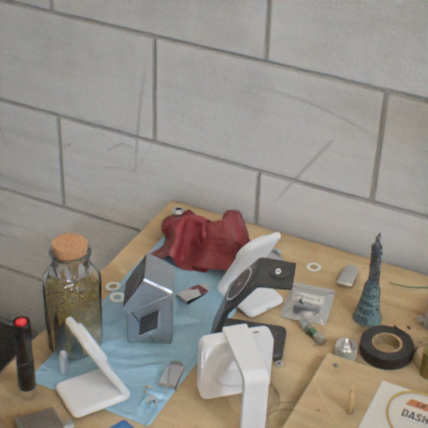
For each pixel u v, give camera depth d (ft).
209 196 5.927
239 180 5.774
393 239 5.512
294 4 5.086
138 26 5.563
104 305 5.169
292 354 4.913
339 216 5.594
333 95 5.241
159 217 5.852
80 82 5.934
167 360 4.843
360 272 5.481
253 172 5.704
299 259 5.560
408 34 4.899
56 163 6.335
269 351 4.583
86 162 6.221
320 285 5.374
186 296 5.202
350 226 5.594
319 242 5.740
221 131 5.663
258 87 5.417
